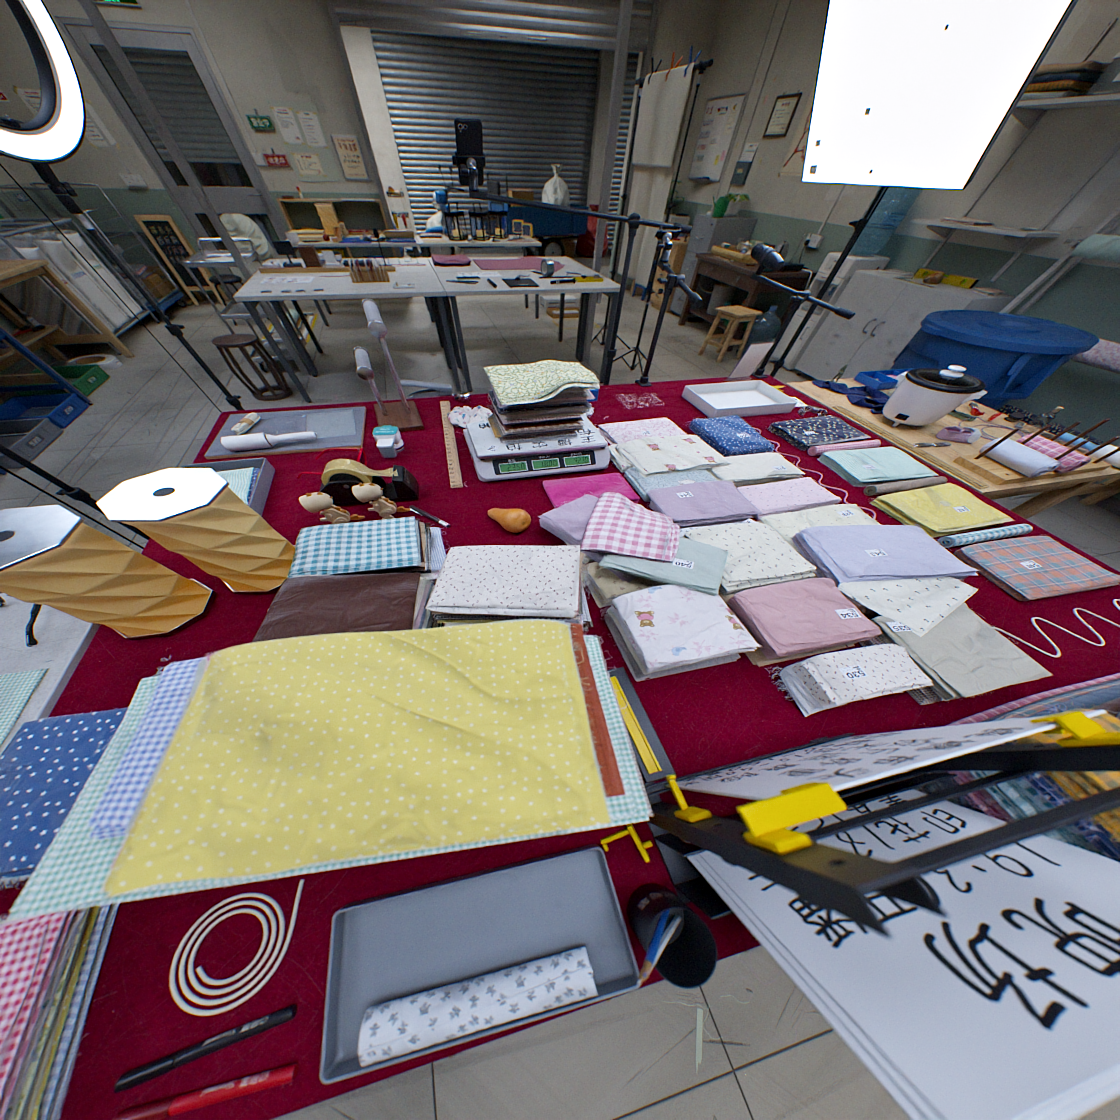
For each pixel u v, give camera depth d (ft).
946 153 3.483
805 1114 2.446
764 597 2.058
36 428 7.402
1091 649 2.205
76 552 1.613
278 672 1.052
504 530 2.779
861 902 0.512
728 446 3.461
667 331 13.691
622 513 2.426
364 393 9.561
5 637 2.092
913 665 1.834
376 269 8.029
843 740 1.705
